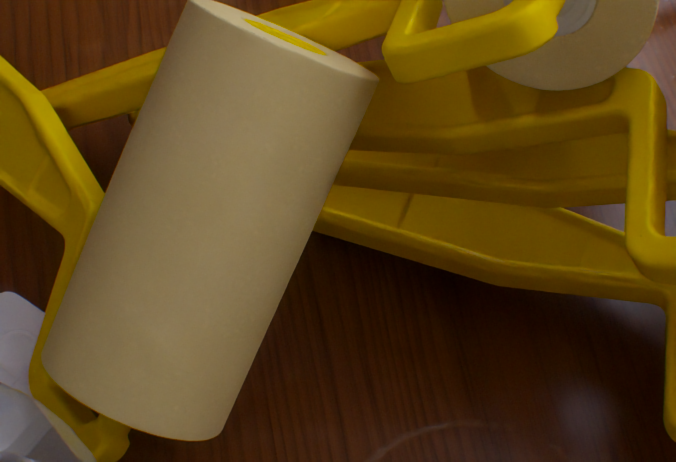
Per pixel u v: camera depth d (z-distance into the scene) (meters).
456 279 0.427
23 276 0.431
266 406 0.406
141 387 0.342
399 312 0.421
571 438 0.398
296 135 0.333
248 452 0.398
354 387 0.408
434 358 0.413
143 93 0.404
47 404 0.383
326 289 0.426
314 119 0.333
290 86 0.328
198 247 0.335
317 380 0.410
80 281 0.350
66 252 0.387
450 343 0.415
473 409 0.404
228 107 0.329
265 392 0.408
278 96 0.329
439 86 0.375
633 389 0.405
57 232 0.440
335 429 0.401
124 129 0.461
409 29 0.334
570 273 0.400
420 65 0.323
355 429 0.401
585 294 0.405
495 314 0.420
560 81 0.339
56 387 0.385
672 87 0.464
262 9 0.487
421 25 0.342
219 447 0.399
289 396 0.407
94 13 0.488
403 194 0.425
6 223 0.442
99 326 0.343
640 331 0.415
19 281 0.430
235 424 0.403
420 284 0.426
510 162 0.389
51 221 0.393
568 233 0.409
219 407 0.356
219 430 0.363
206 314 0.340
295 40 0.357
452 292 0.424
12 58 0.479
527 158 0.388
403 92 0.380
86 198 0.386
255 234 0.338
